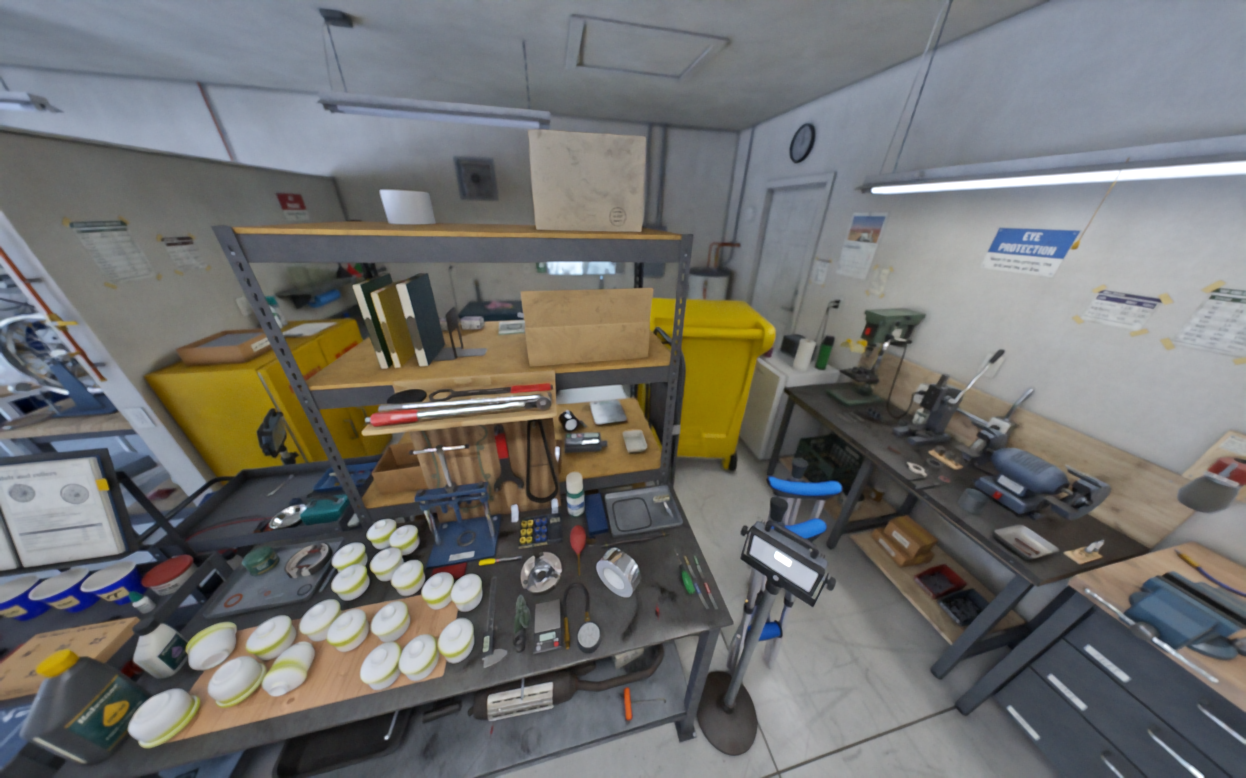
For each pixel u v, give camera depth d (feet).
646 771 4.016
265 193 7.637
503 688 3.944
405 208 3.762
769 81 7.502
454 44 6.251
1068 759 3.625
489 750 3.697
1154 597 2.752
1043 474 4.219
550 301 3.379
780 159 9.976
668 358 4.017
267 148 9.479
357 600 3.111
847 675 4.918
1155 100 3.815
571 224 3.497
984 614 4.275
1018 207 4.993
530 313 3.399
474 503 3.854
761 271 11.557
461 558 3.471
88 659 2.130
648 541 3.757
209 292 6.239
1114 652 3.258
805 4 4.775
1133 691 3.162
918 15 4.949
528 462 3.641
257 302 2.749
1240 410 3.465
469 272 12.077
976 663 5.097
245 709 2.416
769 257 11.060
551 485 3.989
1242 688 2.565
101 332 4.724
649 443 5.107
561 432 5.300
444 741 3.750
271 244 2.604
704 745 4.227
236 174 6.957
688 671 4.909
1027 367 5.023
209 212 6.347
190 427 5.619
